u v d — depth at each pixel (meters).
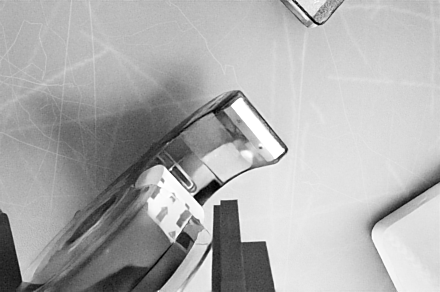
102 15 0.164
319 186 0.190
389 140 0.193
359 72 0.186
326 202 0.192
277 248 0.190
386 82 0.189
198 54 0.173
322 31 0.181
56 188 0.169
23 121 0.164
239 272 0.089
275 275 0.192
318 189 0.190
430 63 0.192
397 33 0.187
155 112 0.172
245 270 0.103
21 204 0.168
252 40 0.176
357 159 0.192
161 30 0.169
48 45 0.162
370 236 0.198
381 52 0.187
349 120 0.188
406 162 0.196
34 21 0.160
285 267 0.192
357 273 0.199
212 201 0.182
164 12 0.168
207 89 0.175
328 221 0.193
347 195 0.193
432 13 0.189
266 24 0.176
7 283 0.124
